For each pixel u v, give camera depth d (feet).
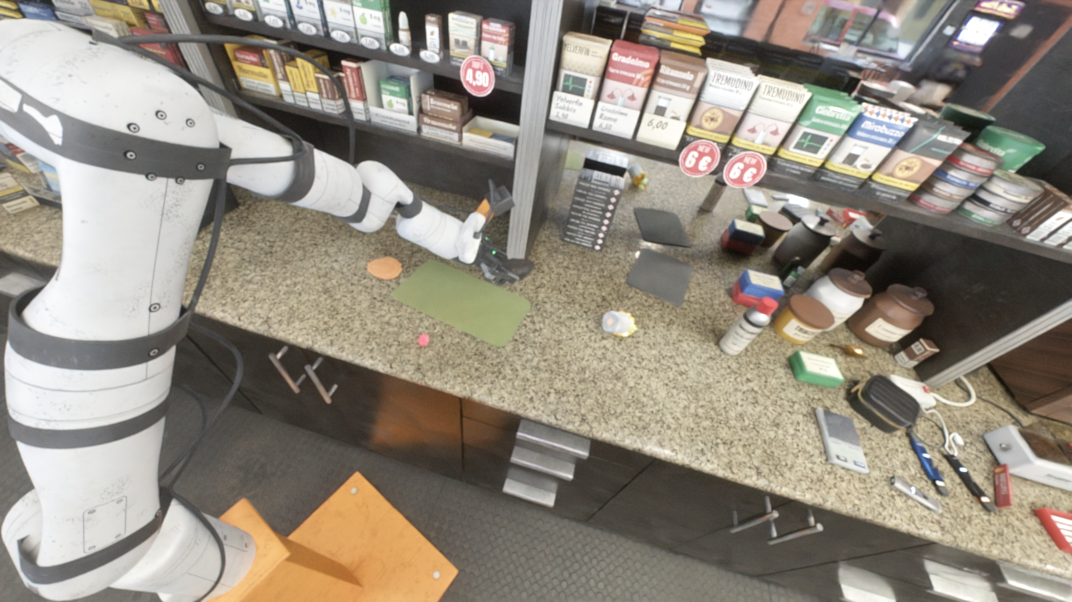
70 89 0.628
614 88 2.143
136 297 0.851
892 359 3.162
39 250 2.679
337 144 3.918
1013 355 3.094
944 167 2.079
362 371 2.732
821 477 2.320
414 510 4.185
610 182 3.174
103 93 0.648
